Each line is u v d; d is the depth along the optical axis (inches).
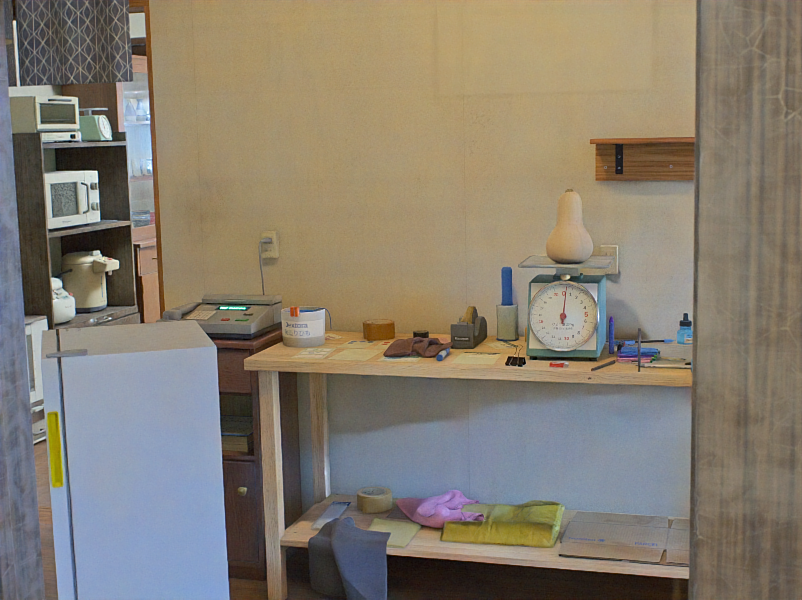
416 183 146.09
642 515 141.45
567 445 145.48
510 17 139.81
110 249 245.82
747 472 44.22
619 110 137.78
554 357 130.81
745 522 44.52
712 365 44.20
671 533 134.86
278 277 153.22
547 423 145.79
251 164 151.99
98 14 152.53
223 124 152.29
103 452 119.68
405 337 145.80
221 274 155.49
